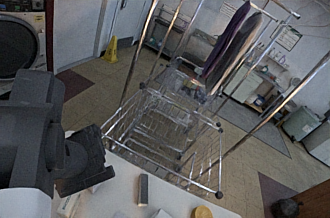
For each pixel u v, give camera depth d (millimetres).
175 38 3776
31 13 1108
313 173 2841
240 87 3415
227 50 1253
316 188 1524
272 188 1957
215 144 2159
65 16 1558
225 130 2545
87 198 377
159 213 382
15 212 54
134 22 3066
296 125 3394
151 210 425
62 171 165
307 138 3729
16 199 57
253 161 2238
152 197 456
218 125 1203
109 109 1807
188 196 507
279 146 3016
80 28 1901
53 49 1577
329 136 3112
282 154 2818
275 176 2191
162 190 487
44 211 76
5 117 73
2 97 1266
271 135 3231
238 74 3268
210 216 453
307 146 3610
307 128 3231
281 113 3649
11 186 58
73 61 2144
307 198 1563
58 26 1550
